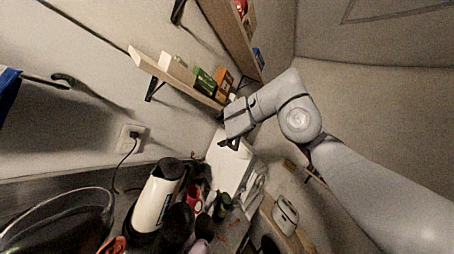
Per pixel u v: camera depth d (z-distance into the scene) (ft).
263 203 4.212
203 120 2.415
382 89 3.680
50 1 0.904
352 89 4.015
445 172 3.074
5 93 0.871
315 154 0.828
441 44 2.986
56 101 1.049
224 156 2.480
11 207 1.131
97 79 1.131
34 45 0.919
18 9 0.861
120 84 1.246
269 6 2.607
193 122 2.224
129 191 1.619
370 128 3.661
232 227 2.092
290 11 3.428
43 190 1.187
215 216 2.064
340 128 4.013
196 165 2.224
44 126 1.068
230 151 2.404
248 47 1.626
